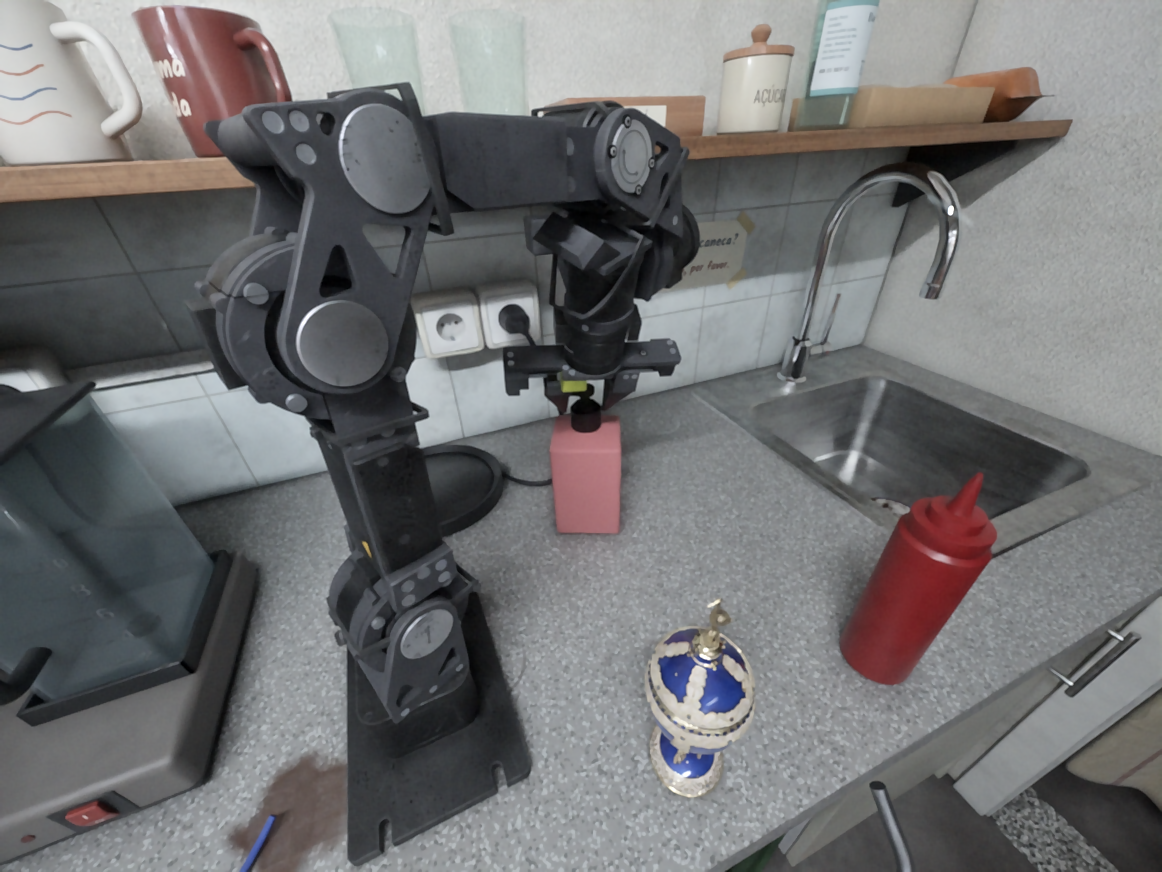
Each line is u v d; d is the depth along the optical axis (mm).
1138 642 681
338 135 160
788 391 817
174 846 307
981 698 365
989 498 731
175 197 458
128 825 318
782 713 362
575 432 488
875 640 358
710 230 705
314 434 217
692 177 653
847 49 478
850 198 659
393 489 241
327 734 363
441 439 715
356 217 174
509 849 298
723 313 801
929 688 373
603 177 255
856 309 926
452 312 584
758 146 464
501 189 219
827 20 475
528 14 497
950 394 780
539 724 363
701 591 464
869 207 804
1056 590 447
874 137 511
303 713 378
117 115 339
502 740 345
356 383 197
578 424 479
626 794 321
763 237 751
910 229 850
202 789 335
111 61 321
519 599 465
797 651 405
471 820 312
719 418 752
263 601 476
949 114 580
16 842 290
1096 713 751
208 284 187
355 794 320
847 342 968
